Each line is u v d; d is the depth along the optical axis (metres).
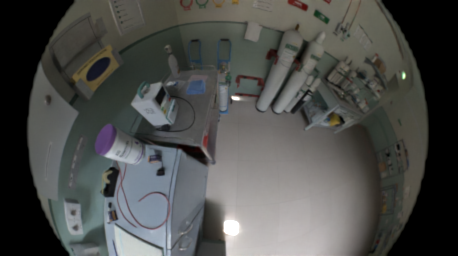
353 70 0.652
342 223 0.620
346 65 0.605
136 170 0.308
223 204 0.969
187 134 0.449
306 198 0.974
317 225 0.739
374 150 1.310
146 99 0.292
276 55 0.755
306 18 0.438
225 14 0.582
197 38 0.815
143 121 0.472
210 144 1.013
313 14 0.362
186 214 0.384
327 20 0.336
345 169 1.136
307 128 1.437
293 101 1.411
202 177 0.779
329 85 0.926
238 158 1.250
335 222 0.680
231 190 1.054
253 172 1.168
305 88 1.117
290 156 1.281
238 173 1.157
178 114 0.504
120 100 0.349
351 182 0.984
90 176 0.162
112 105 0.302
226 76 0.920
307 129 1.468
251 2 0.449
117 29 0.155
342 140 1.469
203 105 0.540
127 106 0.407
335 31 0.389
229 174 1.147
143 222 0.211
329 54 0.674
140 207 0.239
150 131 0.444
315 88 1.074
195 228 0.501
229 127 1.465
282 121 1.581
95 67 0.142
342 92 0.934
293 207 0.931
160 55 0.584
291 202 0.967
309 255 0.483
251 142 1.366
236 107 1.663
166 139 0.430
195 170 0.572
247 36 0.733
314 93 1.254
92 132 0.199
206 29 0.726
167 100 0.407
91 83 0.138
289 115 1.663
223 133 1.413
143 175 0.304
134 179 0.288
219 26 0.700
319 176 1.118
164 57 0.641
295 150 1.329
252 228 0.827
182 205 0.353
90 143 0.187
